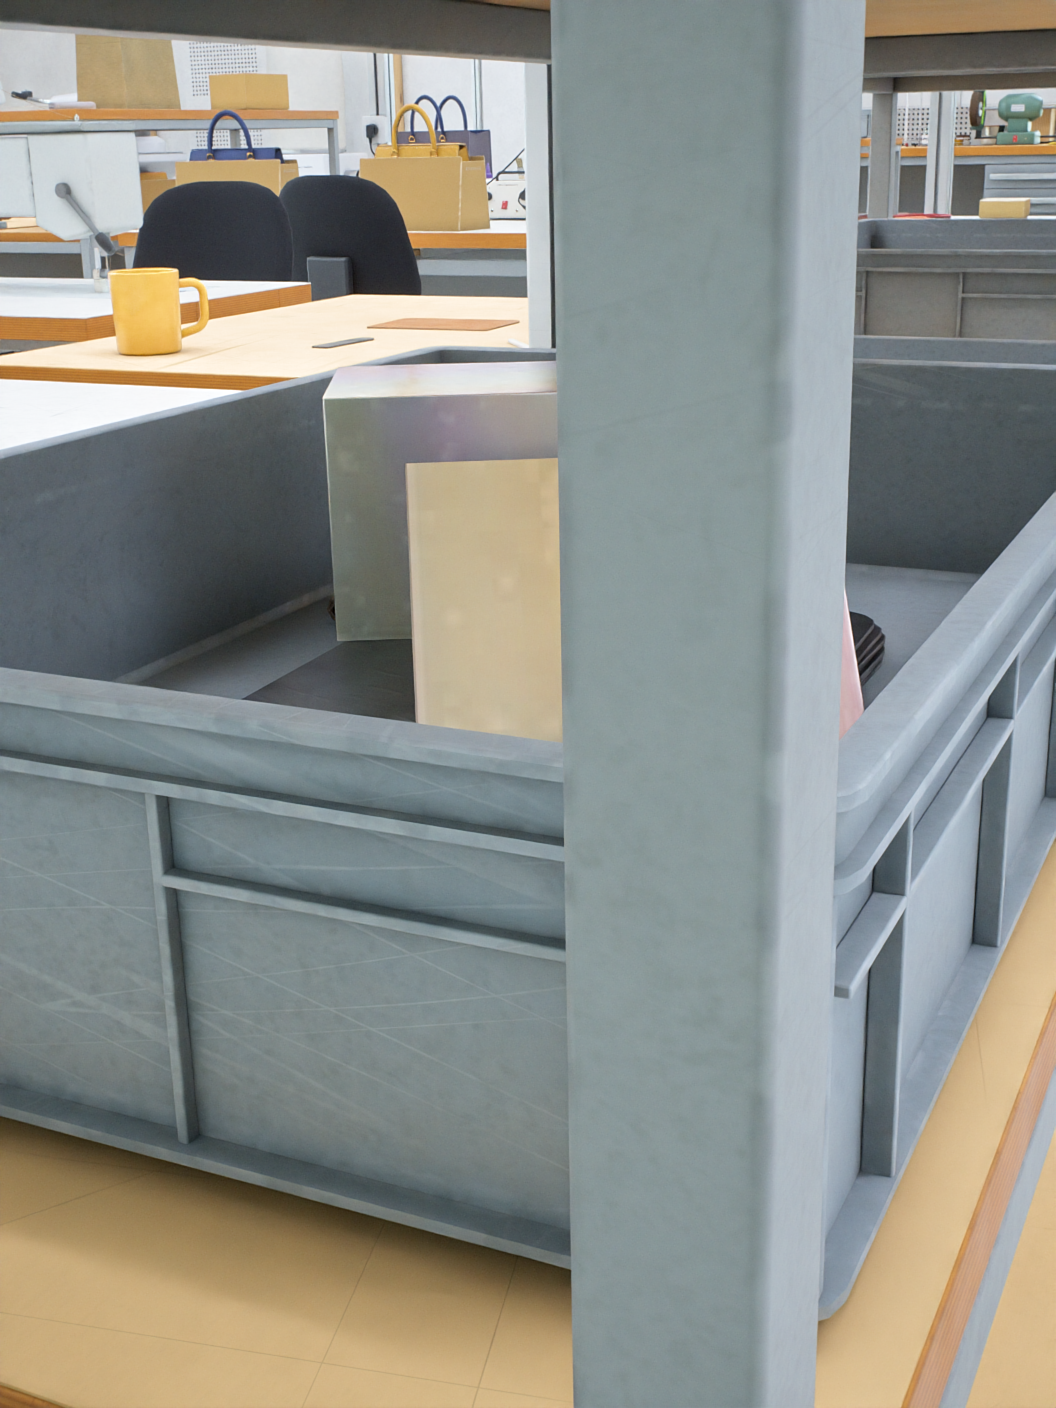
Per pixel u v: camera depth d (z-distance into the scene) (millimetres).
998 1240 425
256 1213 392
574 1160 226
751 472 188
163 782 364
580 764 208
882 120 2266
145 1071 403
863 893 354
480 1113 364
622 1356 232
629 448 193
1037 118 8280
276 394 819
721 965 208
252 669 755
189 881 374
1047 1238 1390
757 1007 208
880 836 328
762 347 184
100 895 393
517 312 2387
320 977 372
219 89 5802
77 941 400
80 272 5471
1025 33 1367
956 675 375
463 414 707
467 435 709
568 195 188
